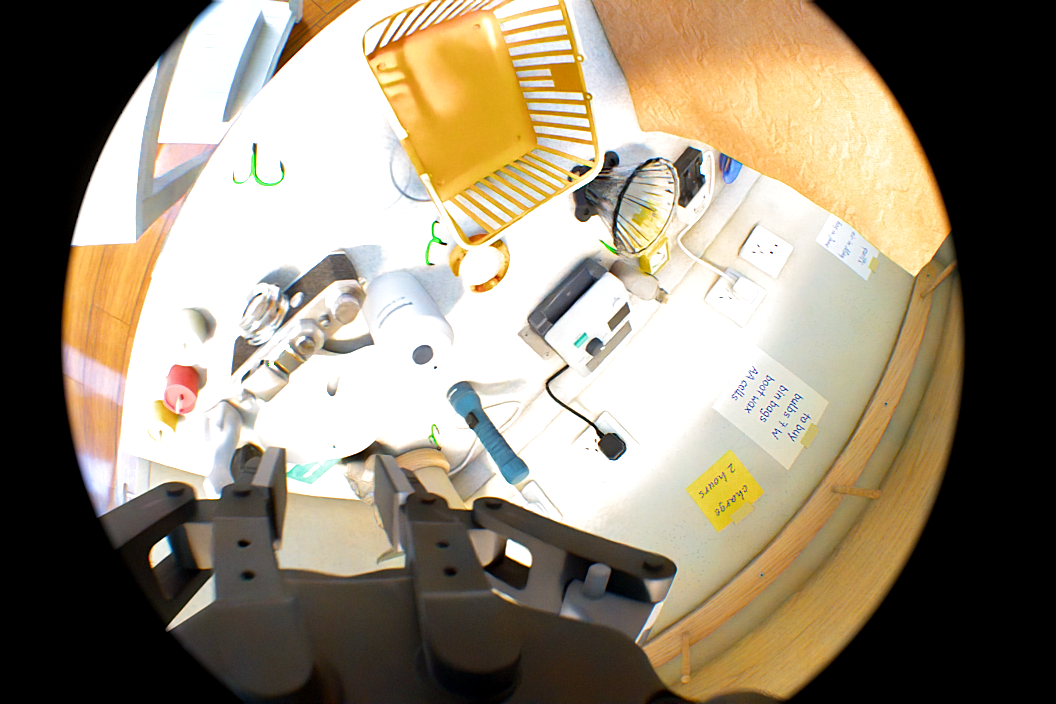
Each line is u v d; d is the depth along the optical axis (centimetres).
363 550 38.9
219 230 16.6
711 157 44.6
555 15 19.4
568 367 56.7
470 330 38.8
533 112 23.9
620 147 33.8
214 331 20.2
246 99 45.8
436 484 44.2
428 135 22.1
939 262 22.4
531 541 7.2
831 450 30.7
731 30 12.6
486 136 24.8
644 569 5.7
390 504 8.9
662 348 51.3
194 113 34.2
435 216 27.5
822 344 36.6
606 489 47.2
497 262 34.9
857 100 8.6
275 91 13.5
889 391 26.0
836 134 12.5
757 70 14.3
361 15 13.0
